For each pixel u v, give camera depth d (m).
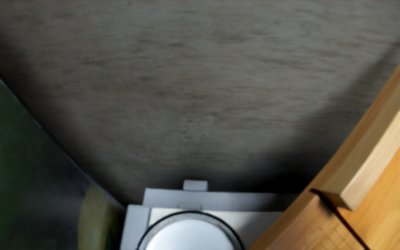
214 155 0.375
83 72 0.245
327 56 0.207
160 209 0.341
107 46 0.216
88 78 0.252
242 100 0.268
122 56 0.226
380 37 0.180
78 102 0.288
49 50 0.219
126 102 0.283
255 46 0.208
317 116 0.281
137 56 0.225
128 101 0.282
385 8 0.157
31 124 0.166
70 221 0.218
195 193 0.418
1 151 0.136
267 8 0.176
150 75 0.245
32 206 0.165
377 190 0.110
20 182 0.153
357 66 0.211
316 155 0.358
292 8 0.173
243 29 0.194
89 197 0.259
